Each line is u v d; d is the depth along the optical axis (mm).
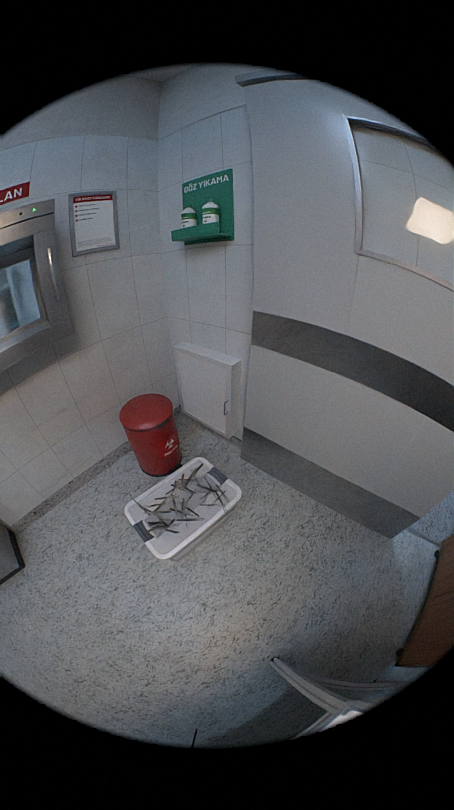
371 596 537
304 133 197
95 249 688
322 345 660
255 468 1287
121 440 1318
